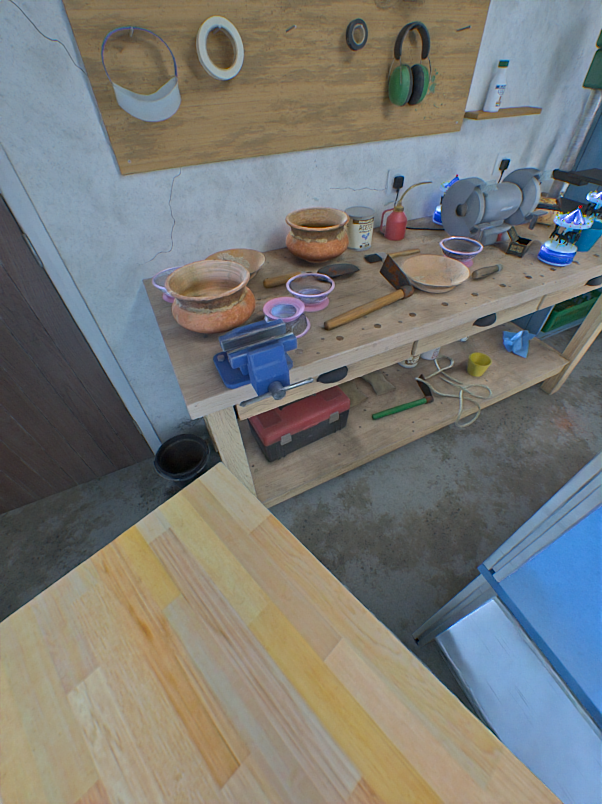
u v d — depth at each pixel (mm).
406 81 1029
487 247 1277
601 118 1473
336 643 425
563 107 1459
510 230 1206
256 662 413
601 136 1496
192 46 832
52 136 837
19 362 1150
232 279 938
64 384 1273
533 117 1426
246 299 883
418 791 337
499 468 1661
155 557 500
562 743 840
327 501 1561
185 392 775
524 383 1728
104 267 1080
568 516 452
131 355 1317
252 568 488
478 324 1143
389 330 924
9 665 412
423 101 1167
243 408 914
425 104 1176
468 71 1167
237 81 915
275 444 1341
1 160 815
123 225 1029
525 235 1351
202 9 798
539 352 1875
